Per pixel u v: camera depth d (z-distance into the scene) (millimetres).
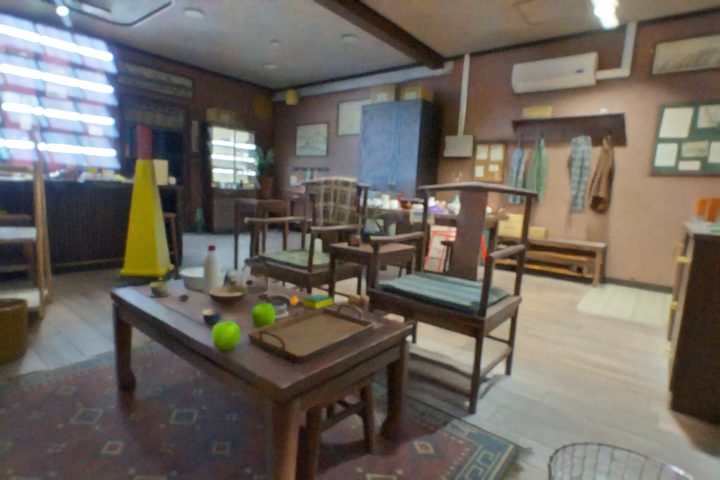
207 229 6629
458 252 2055
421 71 5476
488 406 1648
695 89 3668
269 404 942
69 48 4803
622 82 4022
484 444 1385
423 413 1559
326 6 3645
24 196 3169
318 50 5201
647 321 2966
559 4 3614
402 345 1329
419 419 1516
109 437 1315
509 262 4607
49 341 2048
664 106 3814
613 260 4188
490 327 1614
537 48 4511
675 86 3758
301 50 5237
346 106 6397
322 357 1066
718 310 1574
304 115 7056
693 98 3682
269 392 931
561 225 4487
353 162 6402
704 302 1599
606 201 4064
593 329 2712
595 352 2301
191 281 1653
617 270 4172
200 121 6429
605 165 4052
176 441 1313
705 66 3607
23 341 1851
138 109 5679
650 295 3820
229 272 1819
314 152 6949
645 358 2251
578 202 4354
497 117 4860
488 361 2095
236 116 6937
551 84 4332
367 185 2433
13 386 1592
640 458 1364
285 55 5475
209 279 1581
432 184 5364
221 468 1201
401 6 3834
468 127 5109
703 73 3625
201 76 6344
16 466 1163
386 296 1796
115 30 4880
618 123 4050
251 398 996
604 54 4103
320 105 6783
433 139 5222
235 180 6778
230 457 1251
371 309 1881
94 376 1706
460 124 5144
